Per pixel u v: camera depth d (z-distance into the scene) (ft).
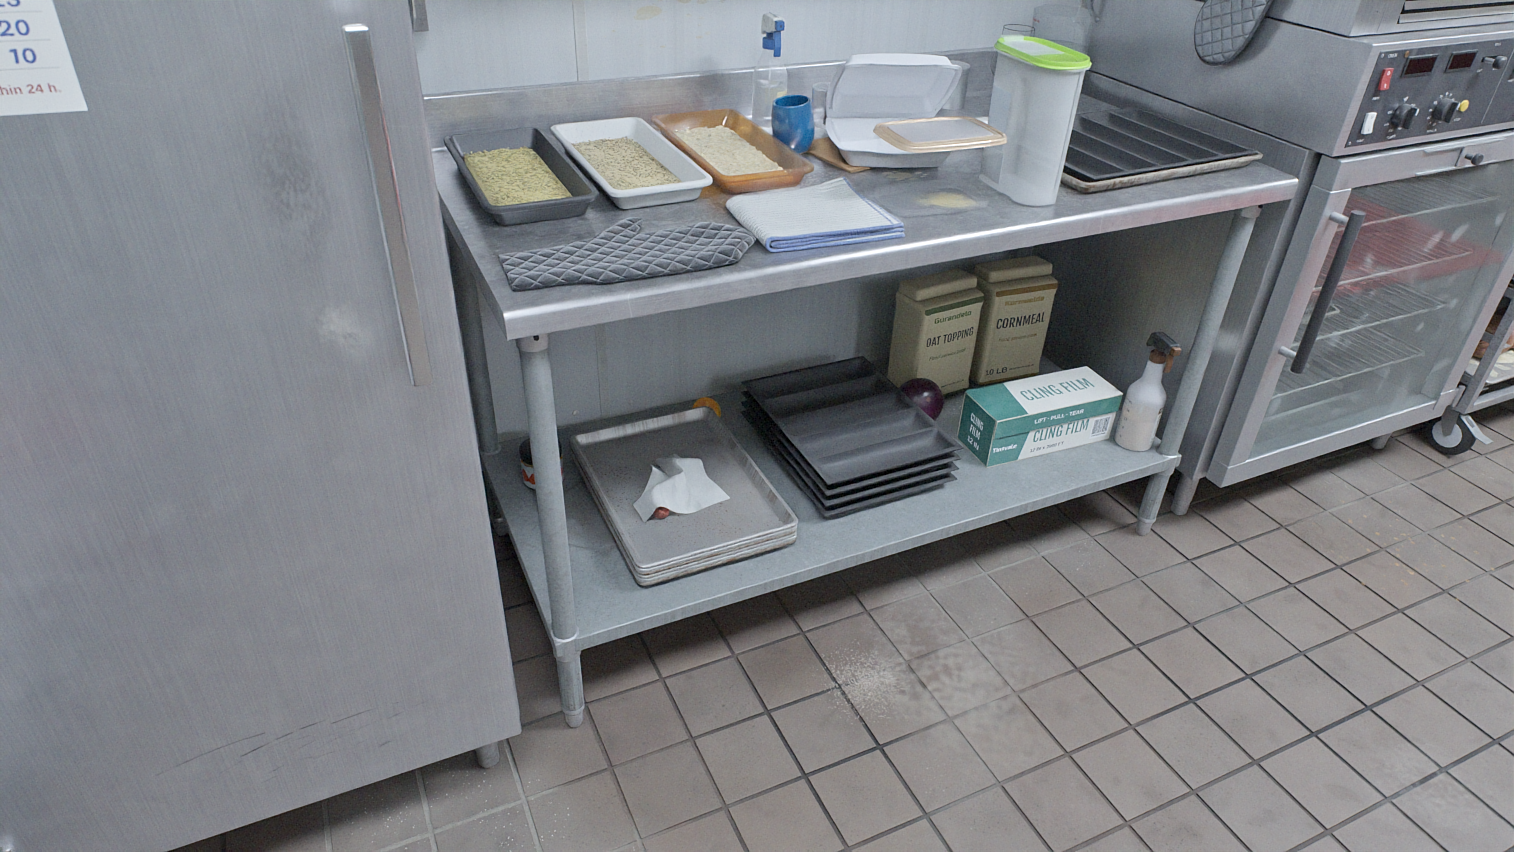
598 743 5.899
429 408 3.989
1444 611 7.092
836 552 6.220
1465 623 6.995
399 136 3.393
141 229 3.198
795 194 5.294
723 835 5.403
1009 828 5.498
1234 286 6.765
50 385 3.325
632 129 6.145
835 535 6.359
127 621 3.902
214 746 4.405
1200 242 6.947
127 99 2.997
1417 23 5.877
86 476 3.536
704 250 4.700
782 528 6.076
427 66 5.725
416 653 4.630
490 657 4.848
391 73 3.278
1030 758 5.900
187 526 3.803
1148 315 7.539
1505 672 6.614
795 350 8.060
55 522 3.574
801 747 5.909
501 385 7.042
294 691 4.438
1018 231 5.219
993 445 6.936
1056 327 8.535
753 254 4.775
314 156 3.309
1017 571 7.297
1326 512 8.048
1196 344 6.741
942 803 5.619
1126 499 8.083
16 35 2.801
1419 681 6.526
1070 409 7.028
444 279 3.732
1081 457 7.194
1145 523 7.603
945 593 7.073
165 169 3.138
